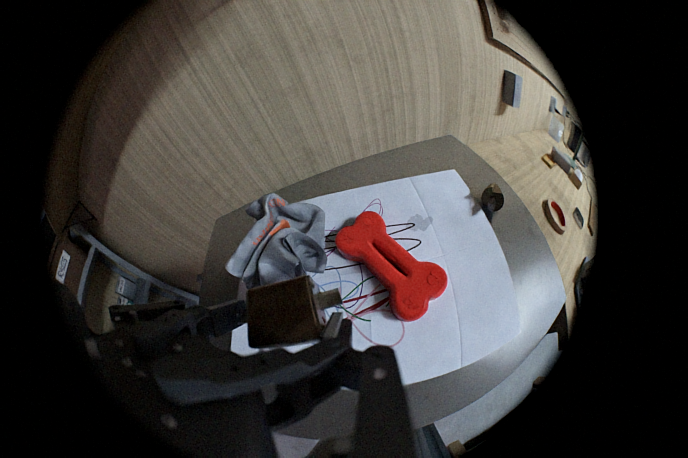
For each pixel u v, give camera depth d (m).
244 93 0.188
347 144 0.297
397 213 0.217
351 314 0.160
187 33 0.065
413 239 0.186
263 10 0.081
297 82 0.193
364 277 0.182
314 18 0.106
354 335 0.144
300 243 0.193
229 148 0.258
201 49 0.102
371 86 0.206
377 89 0.211
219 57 0.127
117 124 0.104
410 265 0.147
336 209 0.260
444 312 0.120
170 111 0.160
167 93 0.132
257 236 0.206
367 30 0.123
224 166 0.284
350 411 0.082
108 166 0.147
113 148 0.131
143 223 0.335
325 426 0.071
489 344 0.065
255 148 0.271
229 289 0.236
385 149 0.314
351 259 0.196
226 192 0.335
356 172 0.298
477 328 0.087
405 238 0.191
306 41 0.139
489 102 0.184
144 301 0.416
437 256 0.160
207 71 0.138
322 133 0.272
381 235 0.180
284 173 0.328
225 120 0.215
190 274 0.678
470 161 0.213
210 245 0.328
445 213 0.186
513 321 0.058
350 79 0.196
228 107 0.199
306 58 0.162
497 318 0.077
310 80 0.193
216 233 0.346
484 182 0.179
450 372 0.072
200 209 0.356
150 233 0.379
